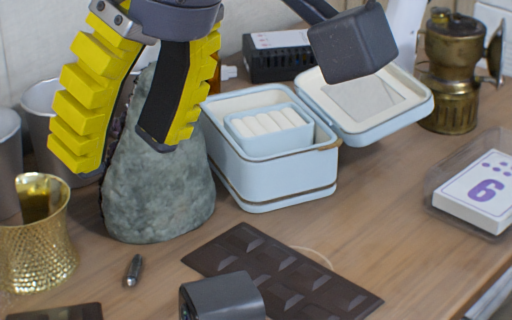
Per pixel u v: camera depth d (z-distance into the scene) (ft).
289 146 2.316
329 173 2.270
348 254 2.103
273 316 1.913
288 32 2.917
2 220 2.232
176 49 1.381
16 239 1.923
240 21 3.077
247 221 2.221
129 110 2.030
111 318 1.921
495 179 2.266
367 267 2.061
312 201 2.291
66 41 2.517
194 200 2.167
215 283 1.622
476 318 2.471
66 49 2.528
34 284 1.986
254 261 2.065
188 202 2.153
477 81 2.495
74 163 1.331
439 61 2.473
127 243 2.146
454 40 2.418
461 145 2.517
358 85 2.458
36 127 2.252
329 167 2.260
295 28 3.218
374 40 1.096
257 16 3.138
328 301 1.943
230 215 2.243
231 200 2.299
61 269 2.018
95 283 2.022
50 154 2.285
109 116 1.318
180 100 1.433
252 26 3.136
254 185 2.200
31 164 2.457
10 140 2.134
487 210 2.150
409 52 2.728
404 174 2.393
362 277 2.030
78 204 2.290
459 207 2.184
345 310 1.916
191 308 1.571
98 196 2.321
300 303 1.939
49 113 2.414
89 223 2.219
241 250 2.101
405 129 2.596
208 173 2.191
